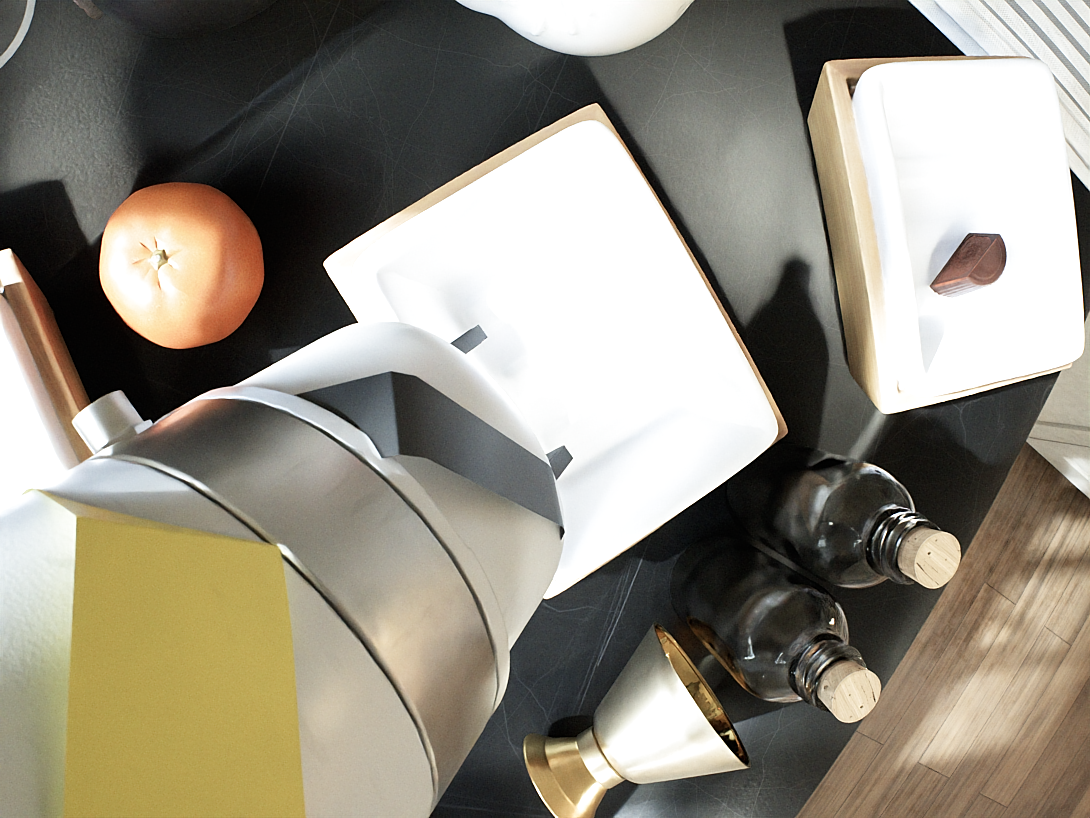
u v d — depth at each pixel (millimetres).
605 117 203
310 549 80
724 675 271
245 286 202
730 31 242
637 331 226
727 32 242
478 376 141
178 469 82
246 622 68
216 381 229
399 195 231
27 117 208
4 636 55
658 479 214
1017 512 1369
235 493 80
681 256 197
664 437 227
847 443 268
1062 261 224
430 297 210
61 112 209
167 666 60
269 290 228
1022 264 237
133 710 56
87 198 214
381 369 126
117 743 53
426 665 86
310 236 228
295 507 83
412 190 232
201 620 64
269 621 70
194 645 63
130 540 63
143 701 57
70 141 211
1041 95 215
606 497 218
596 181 200
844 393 265
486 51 230
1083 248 278
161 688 58
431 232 188
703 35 241
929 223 237
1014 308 243
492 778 260
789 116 249
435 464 118
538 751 236
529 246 218
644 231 199
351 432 96
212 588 67
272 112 221
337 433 95
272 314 229
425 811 88
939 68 205
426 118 230
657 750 216
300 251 228
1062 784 1499
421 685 84
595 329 221
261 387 102
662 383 229
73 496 75
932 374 221
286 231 227
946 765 1421
